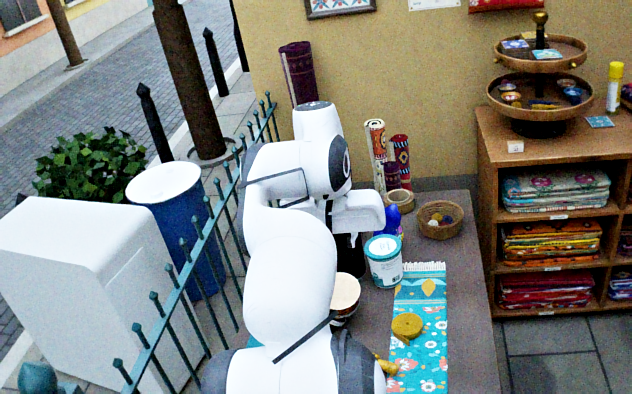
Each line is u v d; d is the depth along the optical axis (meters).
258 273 0.579
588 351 2.009
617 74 1.791
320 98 2.277
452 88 2.149
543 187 1.837
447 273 1.497
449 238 1.632
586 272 2.104
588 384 1.876
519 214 1.913
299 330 0.547
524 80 2.005
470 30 1.997
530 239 1.967
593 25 1.888
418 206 1.814
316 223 0.648
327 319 0.559
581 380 1.900
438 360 1.233
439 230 1.607
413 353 1.269
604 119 1.862
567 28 1.916
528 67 1.659
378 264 1.441
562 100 1.794
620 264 1.937
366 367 0.539
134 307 1.920
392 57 2.119
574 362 1.981
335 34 2.103
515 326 2.220
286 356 0.553
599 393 1.829
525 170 1.956
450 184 2.413
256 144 0.861
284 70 2.080
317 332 0.544
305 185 0.824
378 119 2.086
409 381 1.199
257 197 0.759
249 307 0.557
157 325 1.213
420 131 2.287
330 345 0.552
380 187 2.207
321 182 0.817
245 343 1.411
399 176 2.088
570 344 2.063
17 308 2.220
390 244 1.463
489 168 1.903
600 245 2.041
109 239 1.845
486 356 1.215
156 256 2.041
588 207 1.844
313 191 0.834
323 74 2.212
